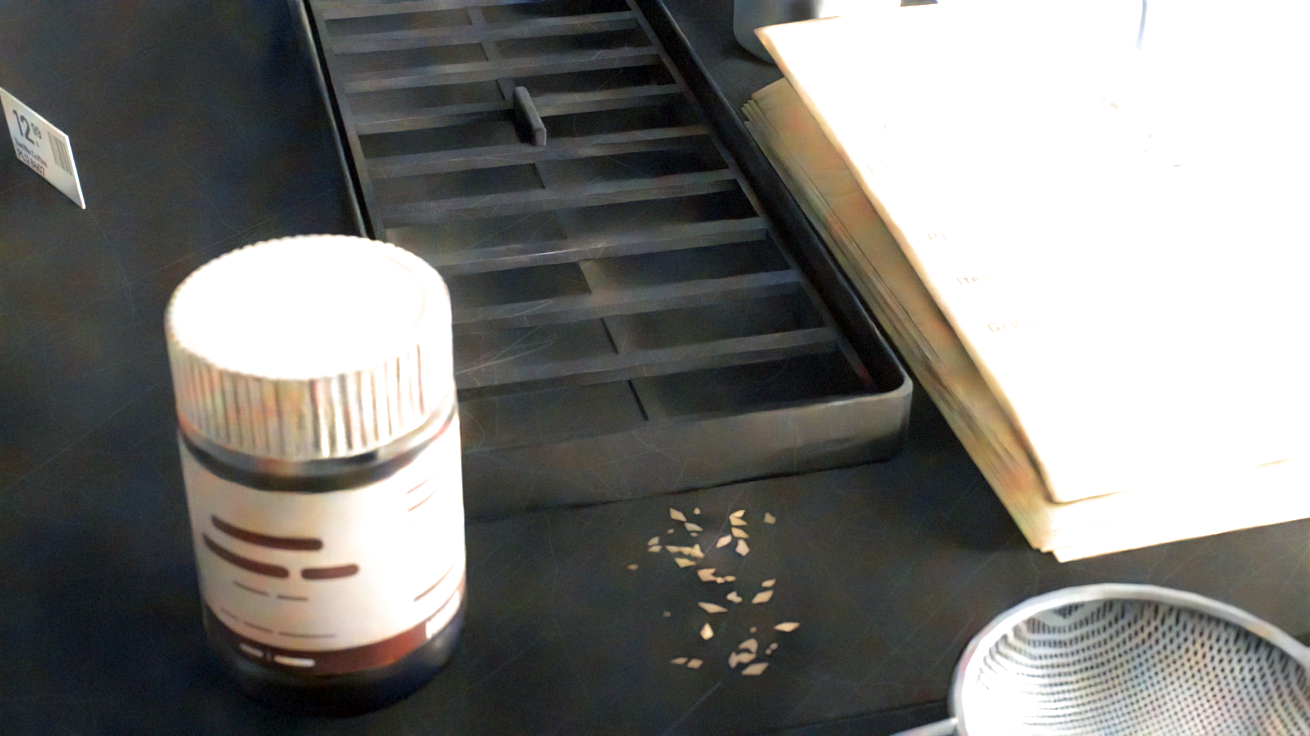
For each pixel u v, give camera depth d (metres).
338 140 0.732
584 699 0.521
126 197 0.748
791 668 0.533
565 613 0.550
